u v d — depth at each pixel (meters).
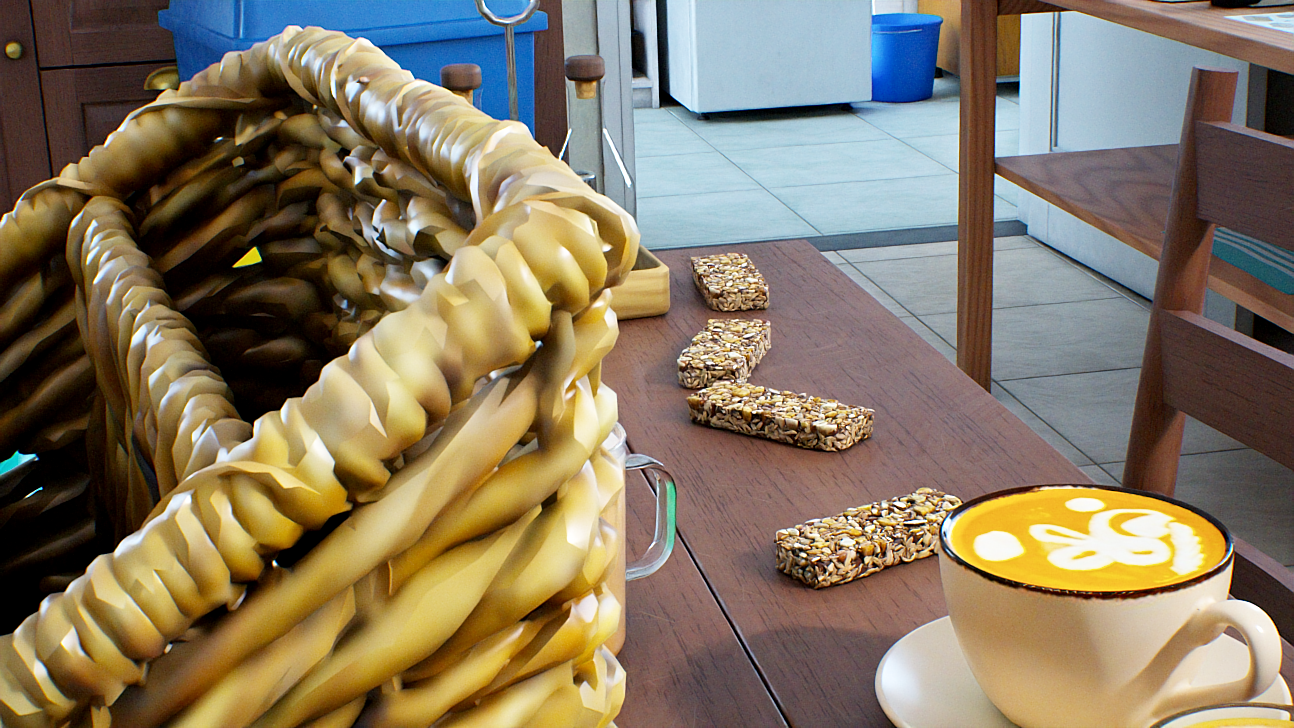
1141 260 4.039
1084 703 0.692
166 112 0.693
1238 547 1.204
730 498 0.978
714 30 5.997
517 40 3.205
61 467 0.721
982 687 0.725
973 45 3.279
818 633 0.826
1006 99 6.349
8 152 3.683
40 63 3.649
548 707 0.433
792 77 6.086
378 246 0.594
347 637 0.412
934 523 0.900
